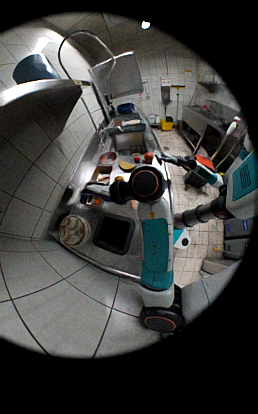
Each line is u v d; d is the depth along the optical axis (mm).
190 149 903
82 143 697
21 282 93
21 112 126
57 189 518
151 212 101
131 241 325
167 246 66
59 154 500
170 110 1061
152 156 440
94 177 622
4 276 78
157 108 1255
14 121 138
